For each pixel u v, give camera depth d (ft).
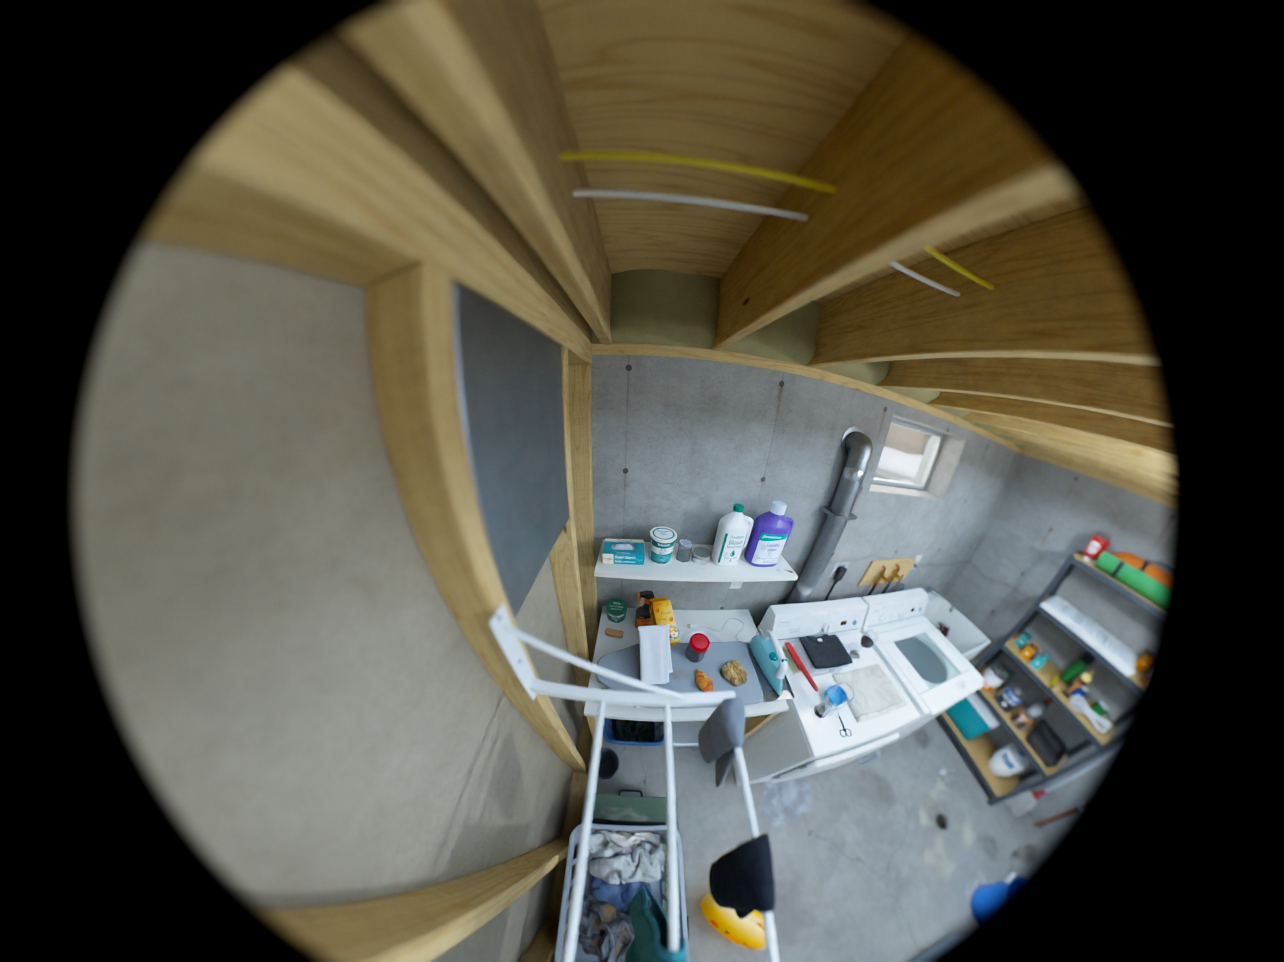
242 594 0.197
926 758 1.996
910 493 2.983
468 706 0.981
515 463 1.119
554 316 1.331
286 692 0.235
